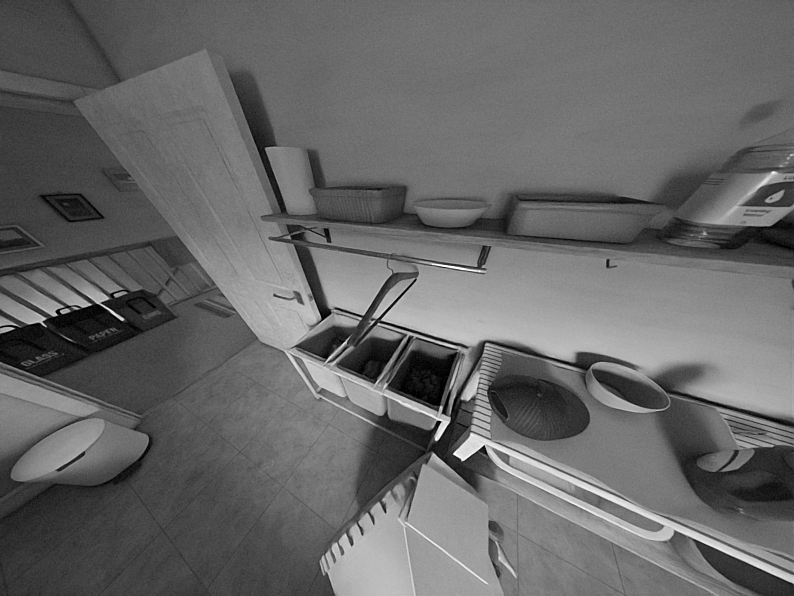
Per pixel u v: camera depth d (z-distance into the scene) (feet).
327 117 1.953
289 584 2.485
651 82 1.129
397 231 1.596
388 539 1.911
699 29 0.989
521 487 2.796
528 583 2.466
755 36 0.946
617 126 1.270
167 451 3.712
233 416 4.237
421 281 2.739
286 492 3.207
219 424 4.104
